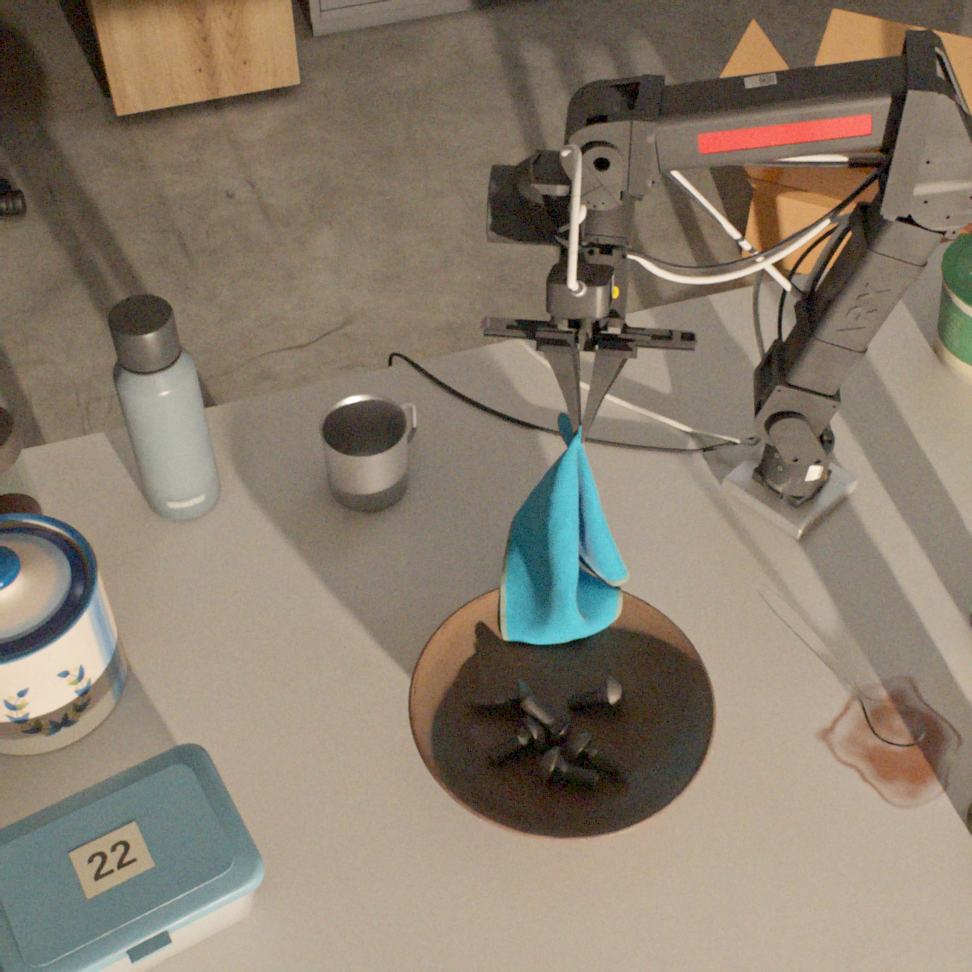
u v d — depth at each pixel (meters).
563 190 1.045
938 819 1.070
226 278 2.644
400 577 1.228
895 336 1.442
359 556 1.244
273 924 1.013
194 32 2.873
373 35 3.235
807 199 2.476
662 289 2.623
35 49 3.193
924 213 0.999
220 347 2.514
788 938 1.006
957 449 1.333
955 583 1.224
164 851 0.978
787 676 1.158
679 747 1.079
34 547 1.077
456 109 3.029
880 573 1.231
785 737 1.119
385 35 3.235
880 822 1.068
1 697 1.036
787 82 0.982
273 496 1.292
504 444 1.337
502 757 1.078
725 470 1.315
